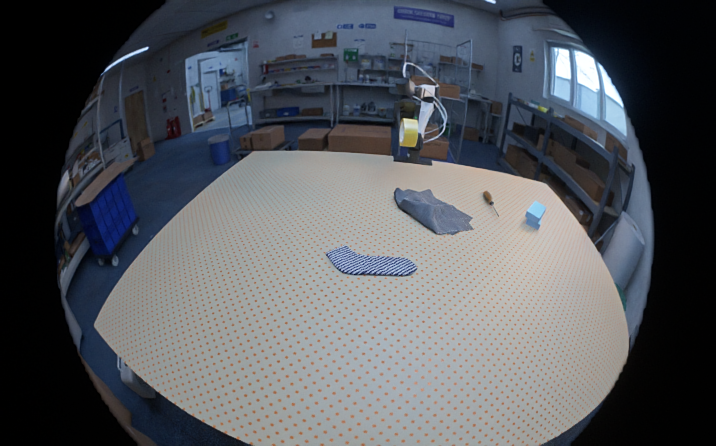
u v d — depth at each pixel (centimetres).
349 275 60.9
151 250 65.4
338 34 388.8
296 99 488.6
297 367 41.6
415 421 33.1
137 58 301.7
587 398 24.1
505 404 32.7
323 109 498.3
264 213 82.4
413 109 85.7
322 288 57.4
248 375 39.1
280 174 107.9
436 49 381.8
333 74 447.1
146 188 277.6
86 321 91.2
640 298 65.2
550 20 108.7
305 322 49.9
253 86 472.6
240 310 51.1
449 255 66.7
